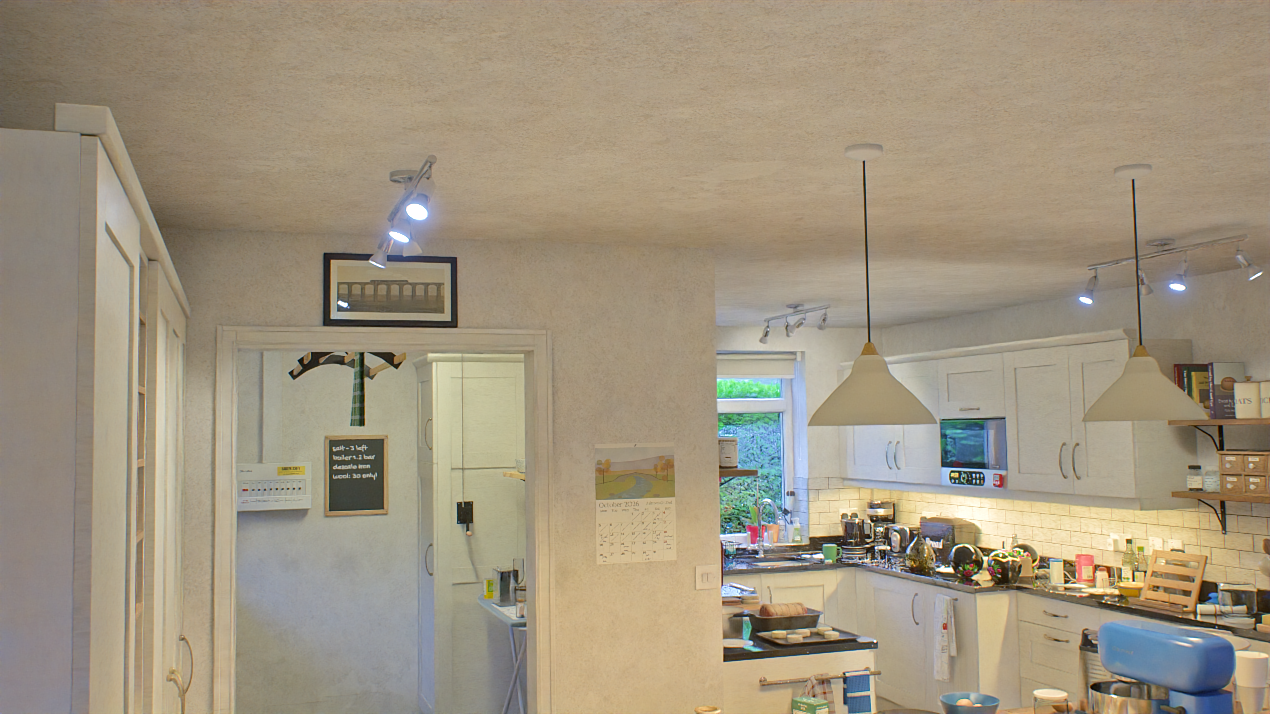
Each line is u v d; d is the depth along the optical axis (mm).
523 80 2151
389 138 2558
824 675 4261
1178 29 1929
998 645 5817
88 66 2028
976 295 5899
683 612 4080
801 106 2356
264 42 1919
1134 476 5103
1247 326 4969
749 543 7236
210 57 1991
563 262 4024
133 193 1735
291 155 2700
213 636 3570
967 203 3426
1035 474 5739
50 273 1363
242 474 6319
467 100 2275
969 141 2672
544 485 3934
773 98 2296
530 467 3987
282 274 3712
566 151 2705
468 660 6151
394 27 1858
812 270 4847
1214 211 3625
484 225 3660
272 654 6395
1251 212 3653
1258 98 2353
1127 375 2922
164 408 2720
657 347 4117
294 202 3247
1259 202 3486
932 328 7238
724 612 4615
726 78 2159
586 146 2660
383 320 3790
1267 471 4648
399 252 3840
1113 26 1909
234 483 3609
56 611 1340
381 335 3790
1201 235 4093
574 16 1822
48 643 1335
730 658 4179
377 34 1889
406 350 3868
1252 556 4925
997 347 5994
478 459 6238
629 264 4104
